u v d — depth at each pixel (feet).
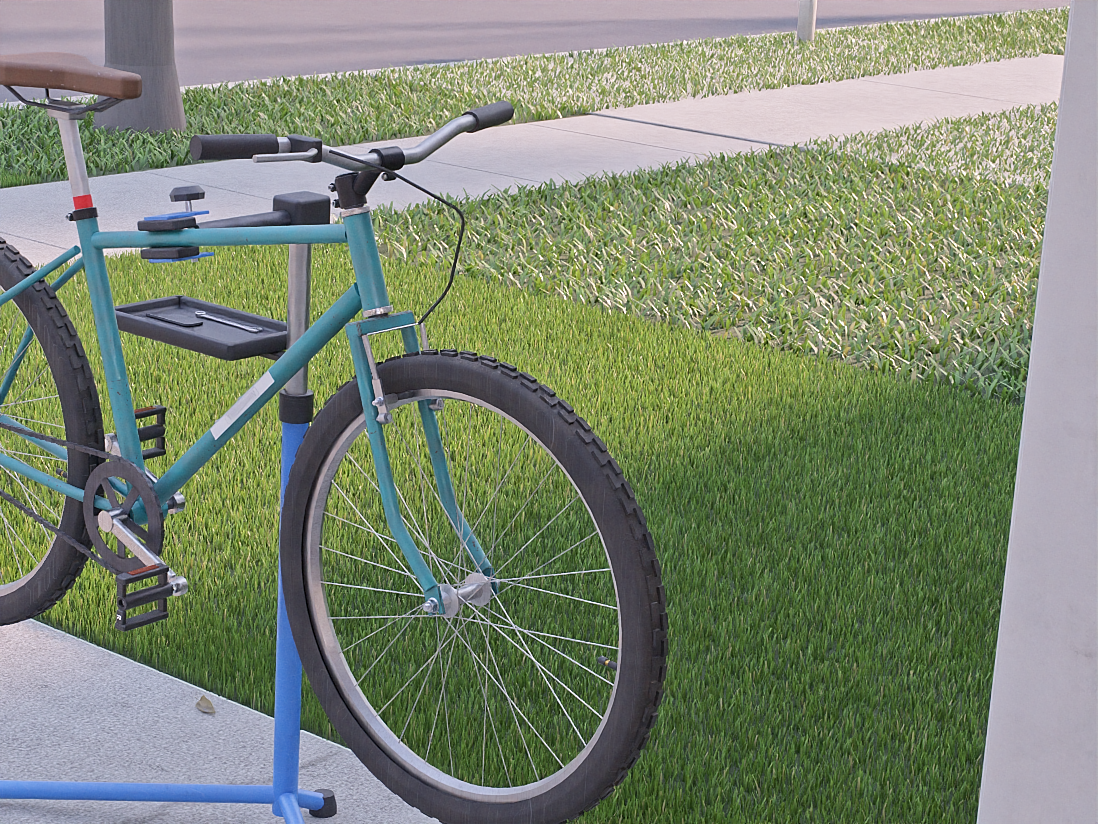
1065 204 7.862
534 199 30.397
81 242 11.275
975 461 19.827
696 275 26.449
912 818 13.032
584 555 17.013
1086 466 7.982
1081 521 8.031
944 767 13.588
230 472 18.498
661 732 14.003
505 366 9.768
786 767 13.488
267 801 12.424
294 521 10.622
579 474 9.490
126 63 34.163
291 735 12.298
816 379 22.225
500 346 22.803
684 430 20.222
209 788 12.449
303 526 10.814
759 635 15.555
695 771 13.464
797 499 18.470
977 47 51.664
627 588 9.433
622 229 28.807
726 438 20.077
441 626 15.347
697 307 24.994
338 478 18.610
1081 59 7.734
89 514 11.456
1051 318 7.969
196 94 38.717
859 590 16.527
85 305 23.624
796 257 27.849
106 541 16.763
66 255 11.288
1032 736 8.302
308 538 10.637
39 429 19.377
